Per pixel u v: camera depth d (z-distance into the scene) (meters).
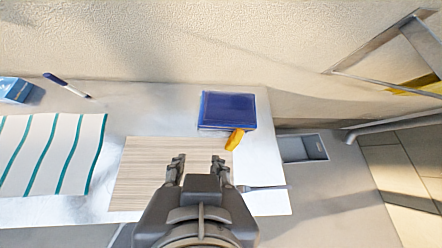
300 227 1.101
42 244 0.932
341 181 1.272
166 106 0.494
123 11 0.274
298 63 0.433
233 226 0.097
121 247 0.771
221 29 0.315
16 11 0.272
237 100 0.445
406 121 0.946
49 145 0.409
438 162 0.958
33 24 0.299
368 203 1.217
